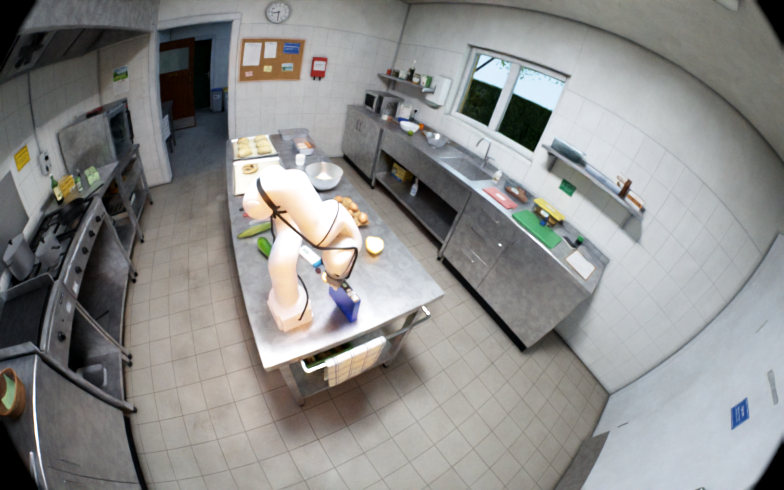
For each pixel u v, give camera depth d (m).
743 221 0.504
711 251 0.796
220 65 4.340
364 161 3.269
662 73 0.800
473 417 1.398
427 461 1.126
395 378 1.535
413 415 1.356
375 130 2.893
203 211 2.216
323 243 0.559
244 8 1.614
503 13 1.675
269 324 0.728
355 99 3.337
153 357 1.049
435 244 2.743
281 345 0.688
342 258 0.602
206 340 1.322
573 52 1.349
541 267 1.588
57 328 0.303
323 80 2.867
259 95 2.519
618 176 1.337
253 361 1.349
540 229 1.685
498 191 2.015
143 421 0.710
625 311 1.508
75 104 0.654
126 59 1.066
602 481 0.650
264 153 1.577
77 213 0.630
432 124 2.956
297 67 2.532
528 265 1.677
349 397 1.363
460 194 2.119
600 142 1.463
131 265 1.316
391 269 1.057
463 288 2.333
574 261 1.506
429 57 2.646
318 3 2.030
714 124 0.571
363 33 2.632
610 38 1.023
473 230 2.001
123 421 0.563
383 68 3.184
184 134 3.579
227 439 0.916
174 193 2.289
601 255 1.647
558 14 1.245
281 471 0.891
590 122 1.479
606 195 1.538
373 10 2.423
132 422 0.654
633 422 0.892
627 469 0.567
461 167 2.571
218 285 1.670
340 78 2.974
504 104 2.190
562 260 1.478
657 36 0.579
